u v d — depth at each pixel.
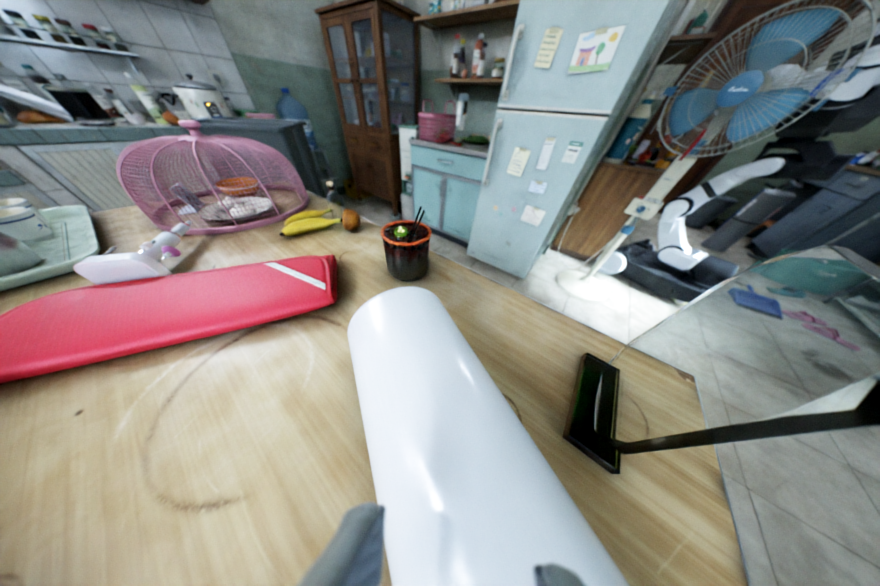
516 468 0.104
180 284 0.297
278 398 0.221
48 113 1.062
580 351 0.288
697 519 0.171
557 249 1.955
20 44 1.058
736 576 0.150
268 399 0.220
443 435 0.110
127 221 0.487
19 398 0.207
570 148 0.951
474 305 0.344
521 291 1.498
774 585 0.587
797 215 1.914
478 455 0.104
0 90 0.944
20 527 0.148
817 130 0.928
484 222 1.450
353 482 0.176
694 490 0.184
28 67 1.060
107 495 0.162
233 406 0.213
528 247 1.343
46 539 0.145
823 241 1.705
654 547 0.158
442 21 1.364
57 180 1.052
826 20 0.617
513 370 0.261
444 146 1.457
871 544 0.658
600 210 1.589
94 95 1.215
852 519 0.699
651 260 1.620
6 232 0.371
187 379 0.230
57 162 1.028
